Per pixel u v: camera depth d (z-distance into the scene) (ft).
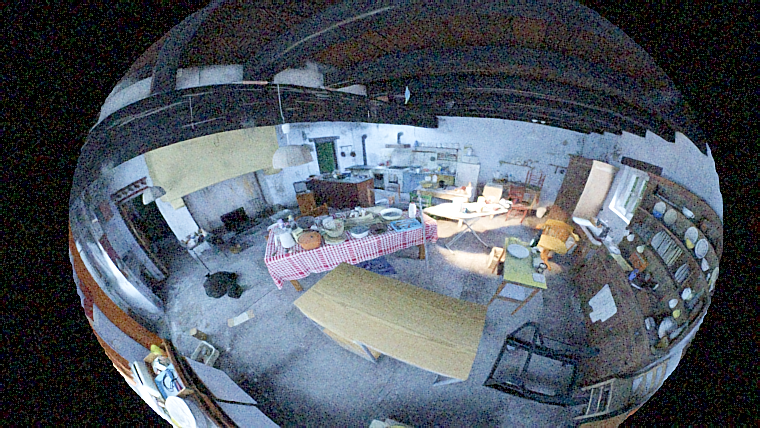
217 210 10.385
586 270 5.709
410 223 7.200
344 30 1.358
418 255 9.079
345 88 5.064
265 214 14.178
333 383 3.589
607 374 1.687
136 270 3.783
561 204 9.733
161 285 5.628
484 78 4.055
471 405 2.830
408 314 2.971
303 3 0.681
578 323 4.499
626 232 3.984
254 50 1.659
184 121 1.780
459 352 2.236
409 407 2.972
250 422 1.271
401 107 8.294
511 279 4.624
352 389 3.468
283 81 3.209
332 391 3.345
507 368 3.721
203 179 6.945
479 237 10.419
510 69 2.480
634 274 2.906
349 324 2.772
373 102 6.413
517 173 13.333
